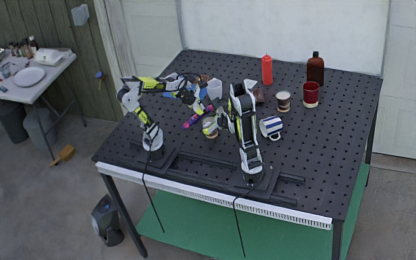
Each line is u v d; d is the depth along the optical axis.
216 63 2.559
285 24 2.430
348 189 1.904
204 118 2.062
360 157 2.046
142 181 1.901
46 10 2.751
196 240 2.433
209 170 1.938
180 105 2.263
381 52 2.435
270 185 1.848
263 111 2.250
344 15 2.319
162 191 2.676
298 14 2.381
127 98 1.607
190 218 2.543
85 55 3.008
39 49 2.760
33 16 2.807
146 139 1.859
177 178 1.880
